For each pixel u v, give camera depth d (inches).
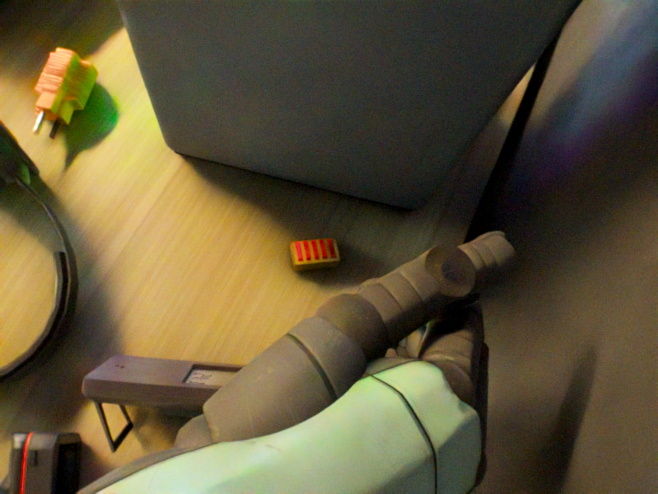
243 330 14.29
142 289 14.28
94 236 14.58
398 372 4.81
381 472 4.15
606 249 8.49
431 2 8.16
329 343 4.75
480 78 9.57
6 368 12.04
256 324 14.39
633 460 5.47
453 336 5.60
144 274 14.42
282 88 11.06
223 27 9.66
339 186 14.90
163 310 14.17
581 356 7.65
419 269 5.59
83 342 13.61
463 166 17.05
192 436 4.30
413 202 14.93
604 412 6.45
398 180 13.85
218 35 9.90
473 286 5.94
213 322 14.25
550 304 9.54
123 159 15.47
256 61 10.40
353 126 11.86
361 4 8.49
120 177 15.27
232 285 14.66
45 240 14.35
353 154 13.04
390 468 4.19
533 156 15.58
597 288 8.16
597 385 6.89
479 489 8.68
